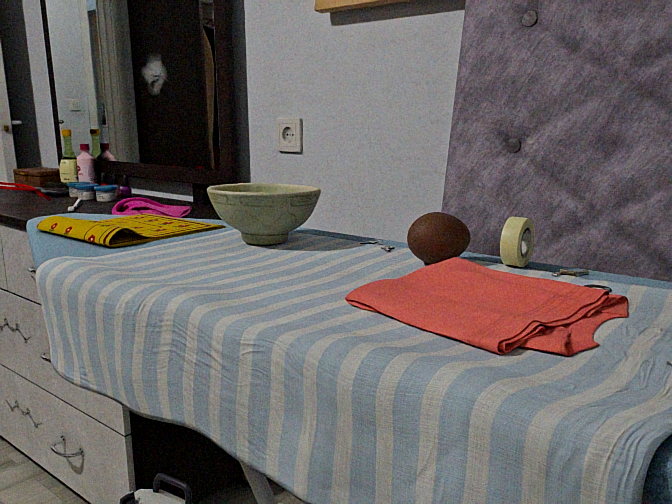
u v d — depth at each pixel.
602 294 0.542
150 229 0.912
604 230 0.906
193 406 0.545
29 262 1.557
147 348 0.573
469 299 0.544
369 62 1.343
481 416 0.363
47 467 1.720
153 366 0.571
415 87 1.280
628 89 0.884
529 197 0.974
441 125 1.257
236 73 1.618
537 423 0.345
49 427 1.662
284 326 0.498
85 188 1.834
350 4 1.290
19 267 1.602
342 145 1.432
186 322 0.538
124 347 0.592
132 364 0.586
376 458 0.418
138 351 0.579
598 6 0.904
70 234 0.856
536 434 0.343
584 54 0.924
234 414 0.509
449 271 0.618
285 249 0.786
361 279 0.643
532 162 0.979
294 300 0.572
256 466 0.503
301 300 0.572
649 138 0.864
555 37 0.951
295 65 1.481
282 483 0.482
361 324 0.506
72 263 0.682
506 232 0.667
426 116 1.276
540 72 0.959
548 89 0.951
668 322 0.508
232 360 0.498
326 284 0.625
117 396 0.625
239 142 1.658
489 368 0.405
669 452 0.319
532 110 0.969
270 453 0.489
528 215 0.976
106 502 1.518
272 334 0.479
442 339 0.472
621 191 0.889
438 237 0.671
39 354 1.619
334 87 1.417
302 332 0.482
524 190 0.979
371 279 0.643
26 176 2.080
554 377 0.404
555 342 0.443
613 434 0.326
